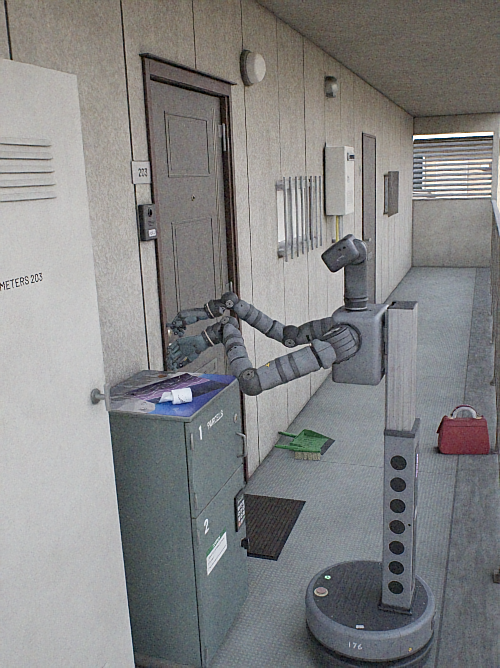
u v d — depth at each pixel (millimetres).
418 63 5584
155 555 2079
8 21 1676
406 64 5616
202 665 2127
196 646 2113
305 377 4747
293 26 4041
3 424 1326
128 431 1998
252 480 3620
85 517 1624
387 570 2120
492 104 9273
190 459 1947
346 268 1979
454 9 3745
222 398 2155
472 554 2819
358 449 3967
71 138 1502
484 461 3722
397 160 9159
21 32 1721
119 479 2054
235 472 2305
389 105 8222
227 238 3244
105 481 1706
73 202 1521
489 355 5848
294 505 3304
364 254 1935
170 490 1997
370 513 3208
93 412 1640
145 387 2197
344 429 4291
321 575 2357
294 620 2449
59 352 1496
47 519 1477
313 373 4973
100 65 2084
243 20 3268
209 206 3025
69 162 1499
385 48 4863
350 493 3421
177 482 1981
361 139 6471
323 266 5137
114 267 2222
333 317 1945
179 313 2251
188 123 2770
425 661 2146
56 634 1524
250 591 2637
